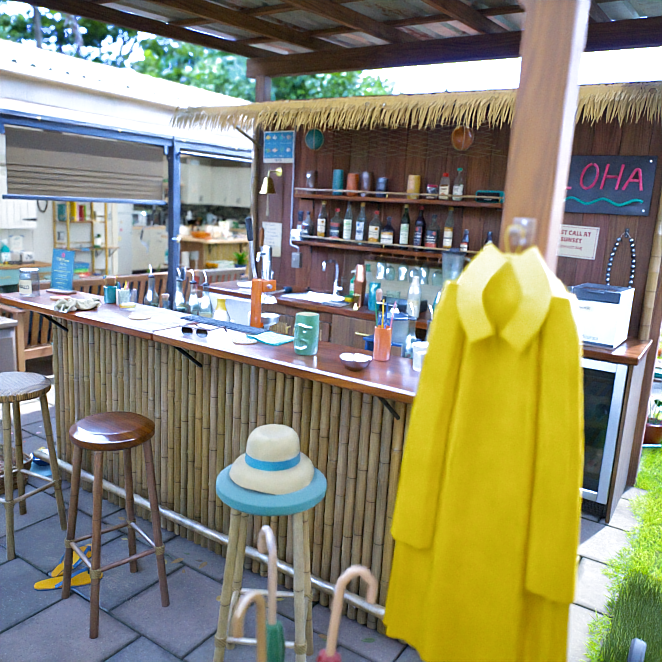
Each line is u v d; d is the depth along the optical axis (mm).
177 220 5812
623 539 3075
